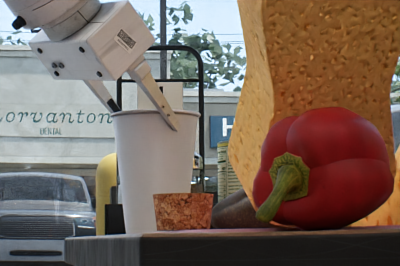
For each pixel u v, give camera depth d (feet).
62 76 3.576
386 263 1.835
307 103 2.266
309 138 2.031
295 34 2.183
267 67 2.224
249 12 2.249
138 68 3.356
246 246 1.810
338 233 1.837
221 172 3.915
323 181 2.034
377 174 2.087
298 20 2.171
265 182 2.129
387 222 3.186
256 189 2.138
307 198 2.067
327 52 2.220
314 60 2.220
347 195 2.030
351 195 2.034
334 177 2.026
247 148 2.376
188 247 1.797
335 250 1.828
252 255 1.808
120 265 2.086
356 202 2.043
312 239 1.826
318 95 2.259
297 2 2.153
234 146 2.454
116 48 3.318
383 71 2.271
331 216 2.046
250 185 2.342
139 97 3.980
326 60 2.226
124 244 2.020
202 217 2.542
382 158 2.138
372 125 2.156
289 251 1.817
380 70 2.268
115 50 3.316
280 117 2.260
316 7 2.168
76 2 3.314
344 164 2.039
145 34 3.375
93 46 3.276
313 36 2.195
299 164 2.069
